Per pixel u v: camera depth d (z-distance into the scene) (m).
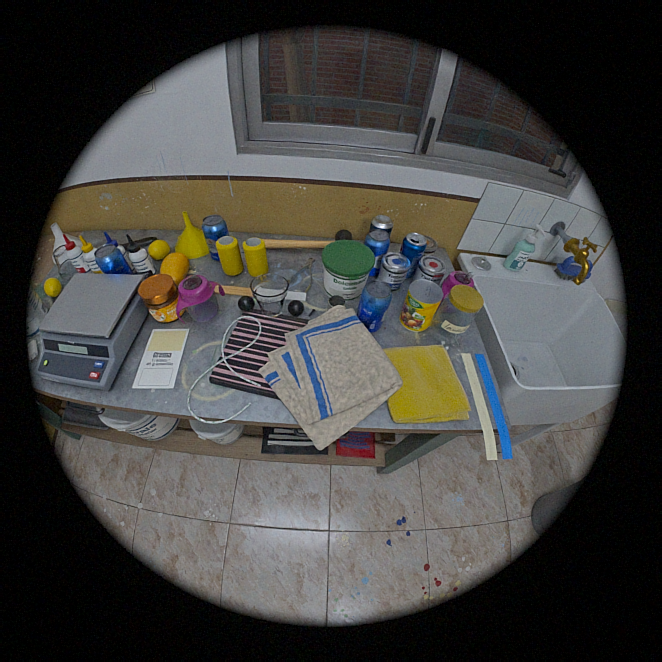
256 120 0.626
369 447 1.061
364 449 1.054
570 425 1.367
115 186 0.704
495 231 0.794
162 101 0.532
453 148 0.634
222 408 0.490
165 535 0.963
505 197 0.702
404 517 1.083
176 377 0.521
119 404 0.475
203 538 0.979
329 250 0.635
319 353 0.539
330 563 0.963
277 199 0.753
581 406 0.685
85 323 0.487
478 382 0.559
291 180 0.707
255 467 1.178
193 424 0.936
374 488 1.155
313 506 1.096
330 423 0.470
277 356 0.541
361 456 1.034
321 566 0.954
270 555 0.966
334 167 0.676
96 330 0.480
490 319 0.677
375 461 1.075
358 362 0.530
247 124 0.637
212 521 1.024
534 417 0.760
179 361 0.542
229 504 1.073
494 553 0.977
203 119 0.578
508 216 0.749
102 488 1.032
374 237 0.663
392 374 0.502
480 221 0.771
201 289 0.541
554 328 0.961
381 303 0.536
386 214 0.780
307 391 0.492
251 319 0.621
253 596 0.859
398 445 0.933
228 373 0.532
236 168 0.681
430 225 0.801
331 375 0.509
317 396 0.488
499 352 0.631
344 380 0.505
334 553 0.987
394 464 0.981
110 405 0.471
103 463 1.103
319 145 0.641
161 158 0.650
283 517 1.060
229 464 1.175
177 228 0.832
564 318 0.914
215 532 0.999
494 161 0.648
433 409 0.498
